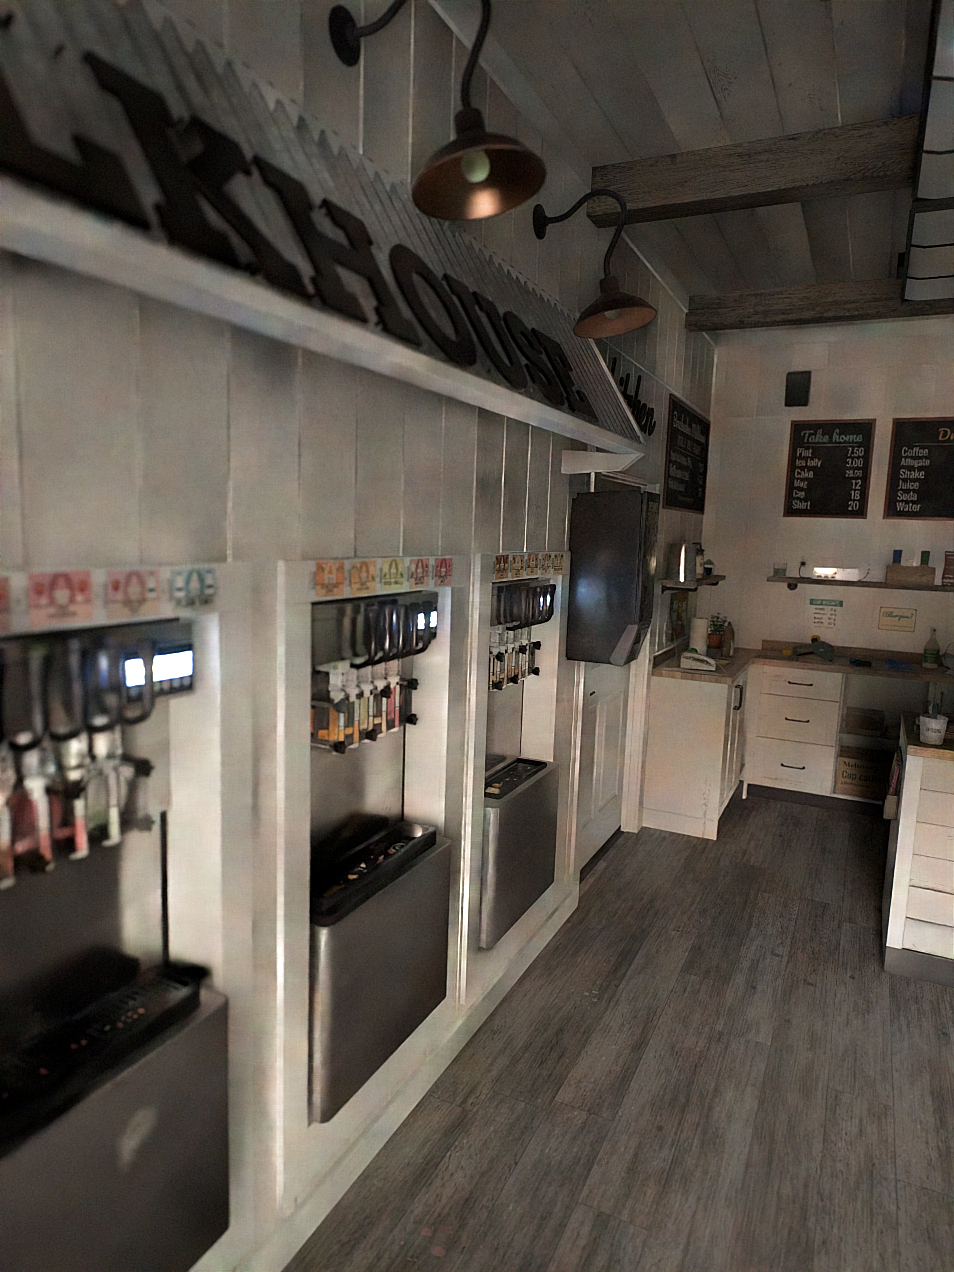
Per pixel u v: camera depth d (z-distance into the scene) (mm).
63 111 896
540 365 2103
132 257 899
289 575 1628
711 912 3632
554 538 3012
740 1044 2697
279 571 1619
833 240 3620
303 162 1431
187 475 1389
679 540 4952
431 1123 2292
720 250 3798
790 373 5051
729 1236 1957
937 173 2395
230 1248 1654
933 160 2323
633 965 3165
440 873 2274
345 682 1931
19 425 1115
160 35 1209
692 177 2821
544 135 2563
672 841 4453
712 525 5545
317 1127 1905
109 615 1241
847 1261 1900
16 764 1250
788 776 5097
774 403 5290
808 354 5172
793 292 4298
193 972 1589
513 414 1998
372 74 1755
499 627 2667
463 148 1437
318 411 1693
